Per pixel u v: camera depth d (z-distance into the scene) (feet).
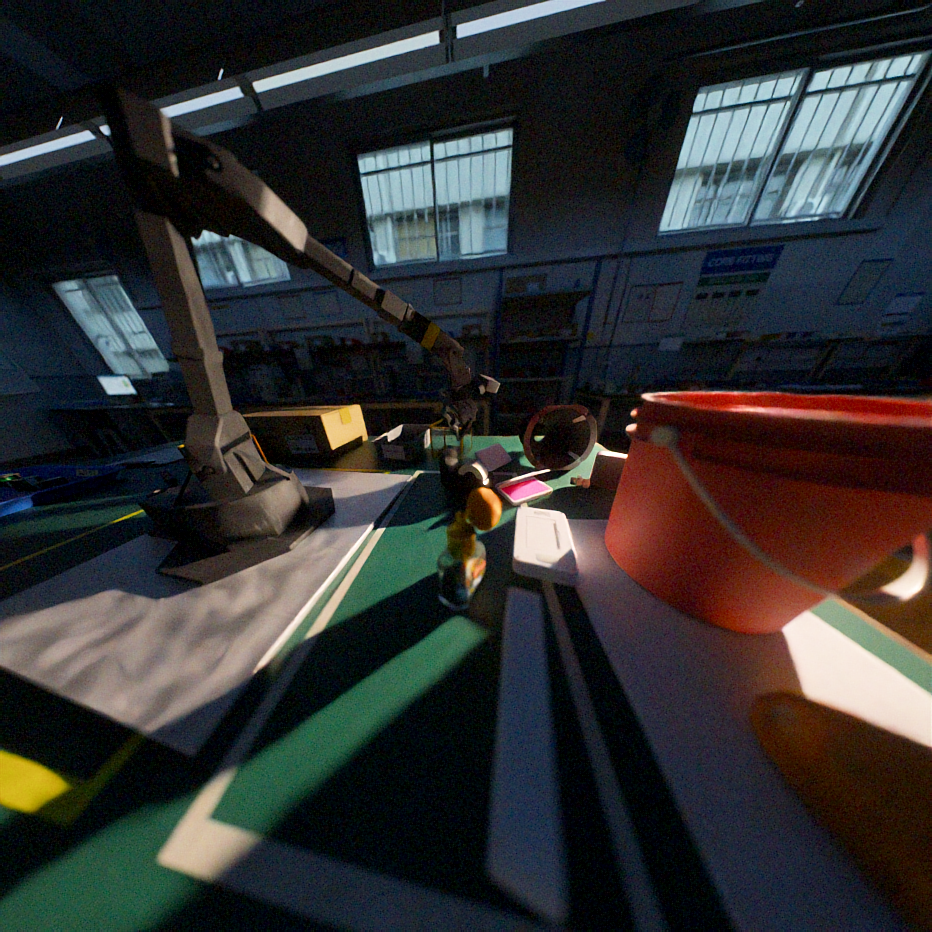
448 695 0.496
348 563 0.859
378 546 0.939
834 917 0.279
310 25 3.156
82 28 4.330
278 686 0.519
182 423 9.647
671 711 0.455
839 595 0.394
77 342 9.555
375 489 1.356
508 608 0.464
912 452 0.321
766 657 0.530
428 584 0.761
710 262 5.852
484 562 0.730
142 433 8.557
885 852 0.257
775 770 0.384
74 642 0.601
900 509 0.353
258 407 7.324
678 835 0.336
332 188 6.165
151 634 0.614
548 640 0.589
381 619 0.657
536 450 1.594
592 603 0.669
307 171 6.067
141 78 3.612
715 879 0.304
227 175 0.573
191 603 0.698
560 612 0.654
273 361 8.645
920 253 5.300
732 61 4.492
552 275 6.429
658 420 0.587
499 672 0.530
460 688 0.506
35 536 1.091
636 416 0.668
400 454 1.821
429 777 0.395
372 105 5.361
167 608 0.685
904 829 0.252
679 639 0.574
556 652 0.563
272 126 5.746
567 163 5.393
